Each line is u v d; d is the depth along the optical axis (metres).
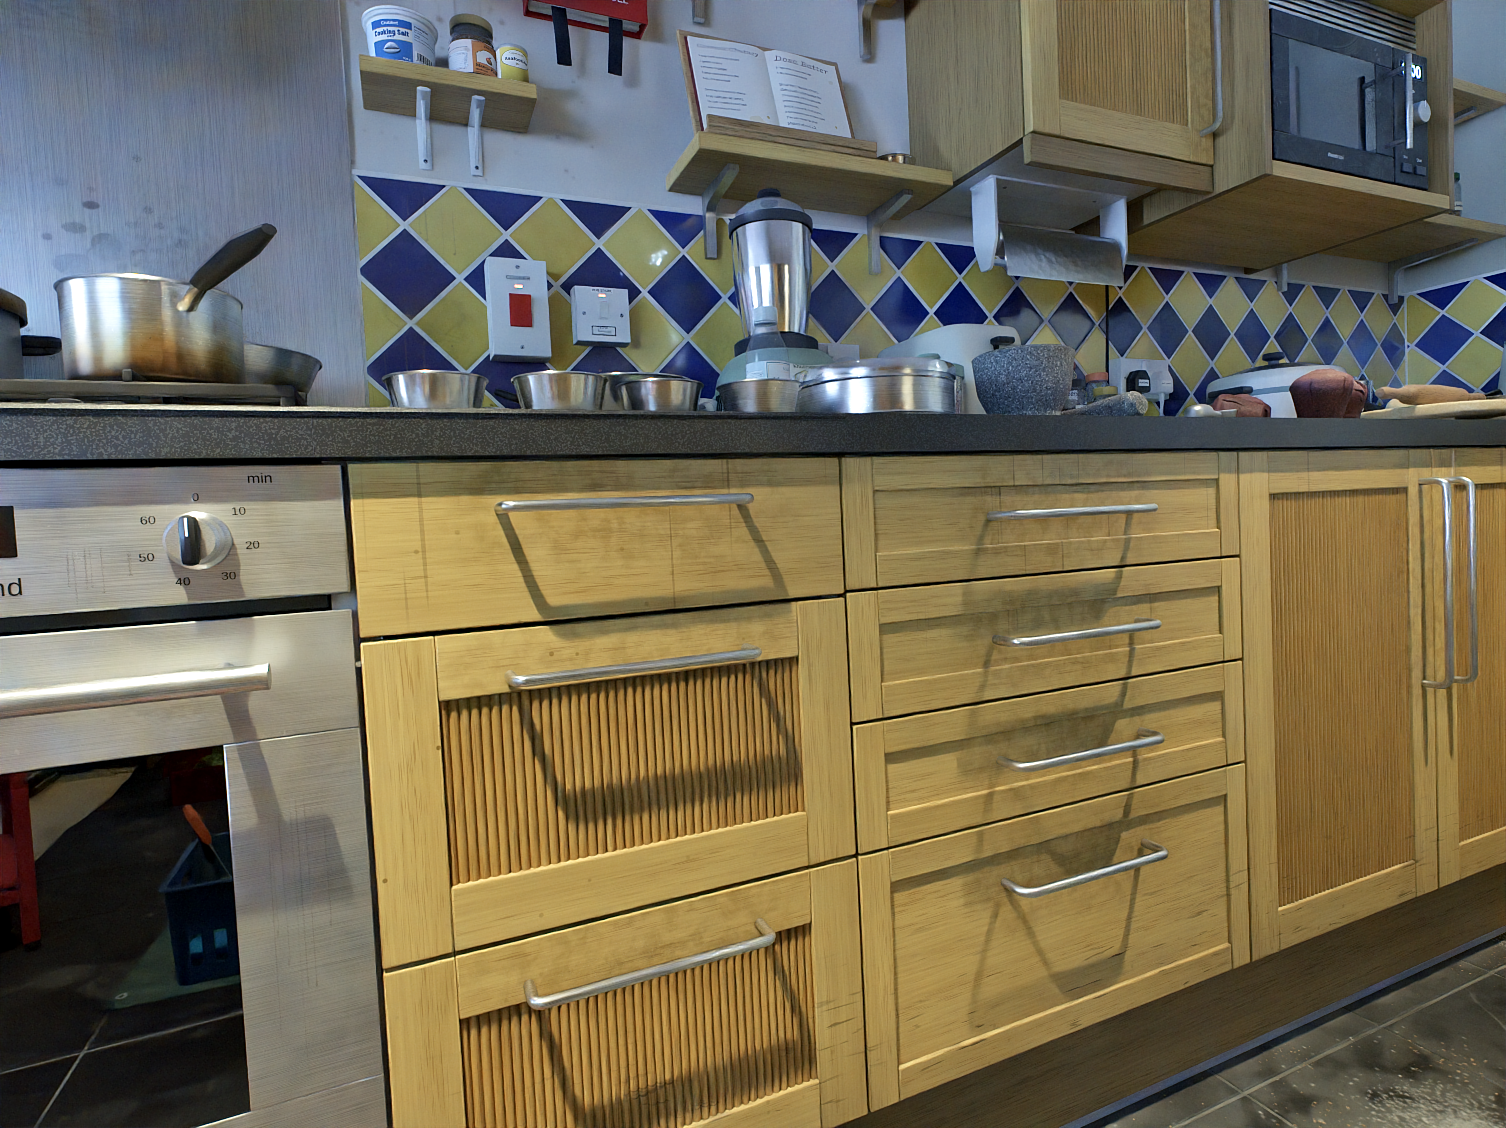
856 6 1.508
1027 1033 0.930
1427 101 1.592
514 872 0.699
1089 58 1.314
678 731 0.757
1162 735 0.962
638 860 0.739
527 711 0.700
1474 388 2.082
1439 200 1.555
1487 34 2.020
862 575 0.830
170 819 0.595
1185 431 1.001
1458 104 1.972
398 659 0.654
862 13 1.485
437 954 0.670
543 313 1.234
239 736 0.611
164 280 0.715
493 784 0.691
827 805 0.818
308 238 1.143
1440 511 1.248
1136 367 1.757
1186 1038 1.124
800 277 1.212
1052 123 1.279
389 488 0.649
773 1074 0.805
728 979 0.784
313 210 1.145
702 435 0.744
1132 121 1.349
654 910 0.746
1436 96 1.578
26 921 0.562
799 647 0.803
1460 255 2.098
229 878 0.611
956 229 1.609
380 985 0.672
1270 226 1.618
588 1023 0.729
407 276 1.198
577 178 1.305
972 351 1.245
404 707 0.657
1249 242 1.712
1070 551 0.944
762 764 0.792
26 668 0.559
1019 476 0.911
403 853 0.658
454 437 0.657
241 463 0.638
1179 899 1.035
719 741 0.773
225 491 0.604
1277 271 1.987
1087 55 1.314
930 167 1.503
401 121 1.199
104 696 0.532
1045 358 0.980
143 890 0.589
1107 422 0.948
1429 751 1.247
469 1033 0.689
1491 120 2.023
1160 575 1.005
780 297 1.203
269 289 1.125
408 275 1.199
